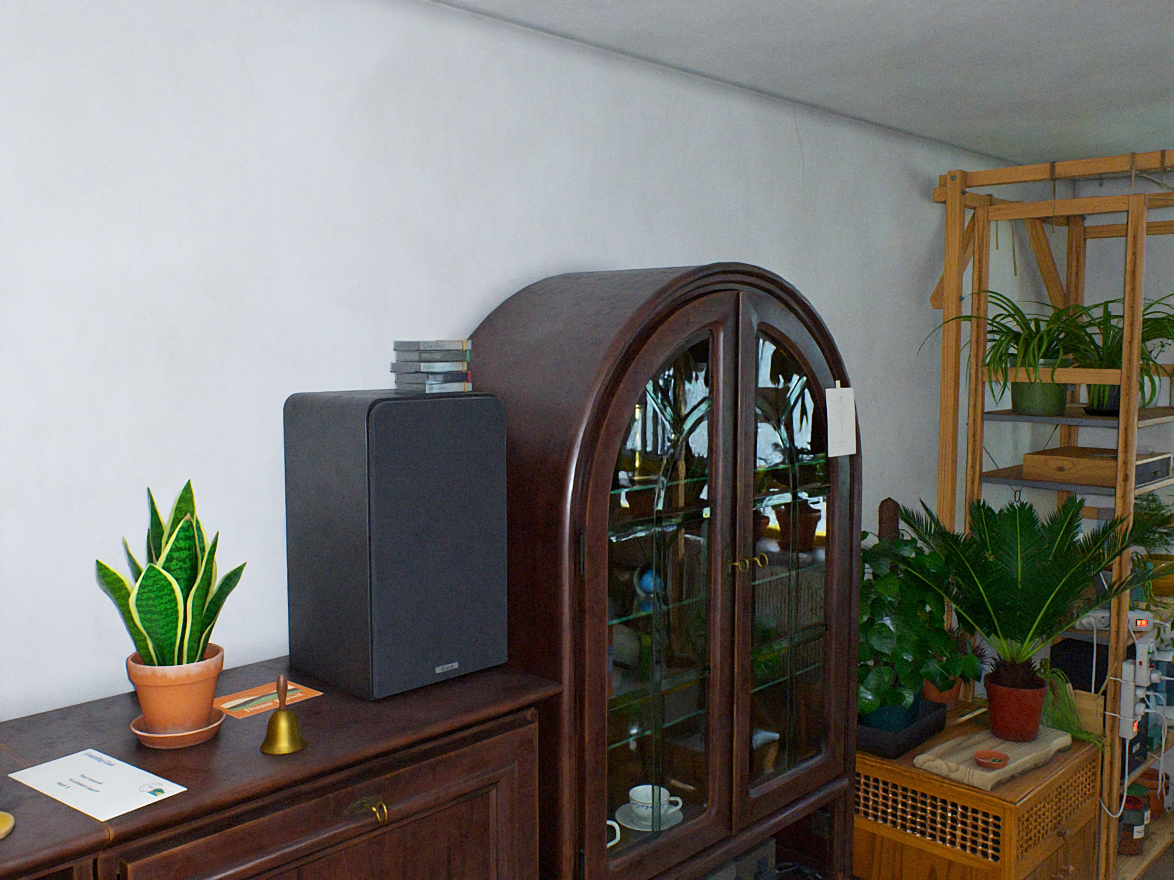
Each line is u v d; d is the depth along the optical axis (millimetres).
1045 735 2992
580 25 2189
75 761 1404
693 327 1984
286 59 1825
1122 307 4272
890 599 2995
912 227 3417
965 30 2220
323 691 1687
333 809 1449
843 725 2467
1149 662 3115
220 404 1779
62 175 1579
